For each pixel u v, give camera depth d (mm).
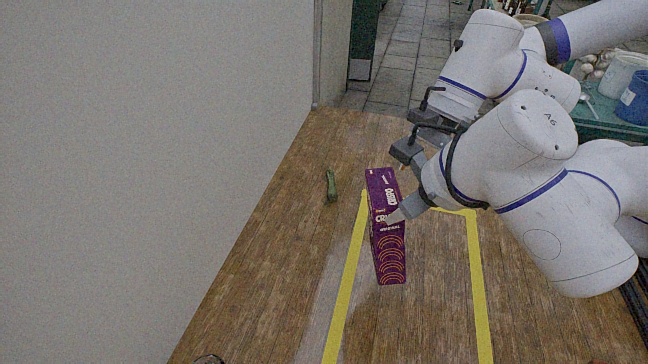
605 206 433
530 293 994
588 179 457
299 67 1429
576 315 947
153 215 666
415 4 6464
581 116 2223
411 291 984
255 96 1040
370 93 3604
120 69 524
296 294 964
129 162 578
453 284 1007
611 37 710
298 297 957
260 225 1152
